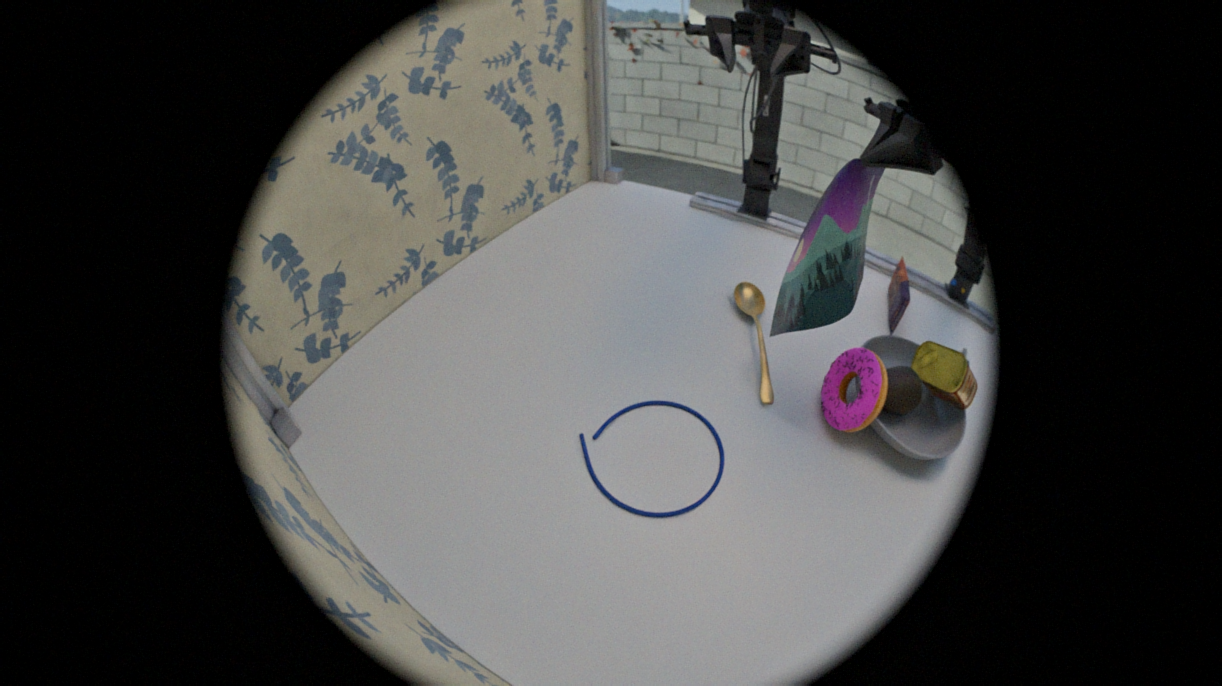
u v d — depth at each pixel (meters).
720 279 0.656
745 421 0.449
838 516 0.349
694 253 0.717
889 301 0.599
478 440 0.437
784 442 0.425
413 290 0.642
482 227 0.736
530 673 0.251
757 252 0.724
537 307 0.609
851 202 0.293
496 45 0.535
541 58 0.644
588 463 0.411
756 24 0.270
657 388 0.490
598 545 0.350
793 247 0.745
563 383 0.498
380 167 0.479
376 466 0.404
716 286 0.641
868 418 0.370
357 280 0.526
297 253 0.407
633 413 0.464
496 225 0.769
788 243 0.756
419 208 0.583
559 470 0.411
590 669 0.257
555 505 0.381
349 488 0.378
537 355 0.534
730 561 0.330
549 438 0.440
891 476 0.373
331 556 0.216
